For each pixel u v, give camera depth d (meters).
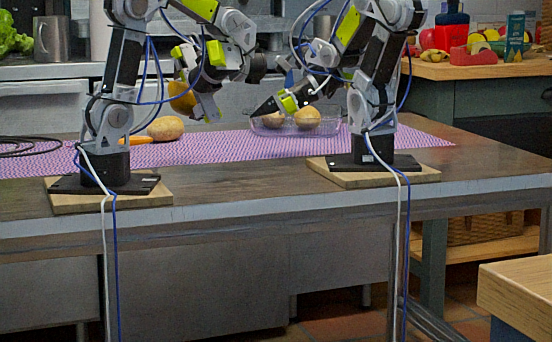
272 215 1.561
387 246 2.886
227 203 1.516
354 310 2.984
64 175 1.598
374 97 1.658
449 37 2.881
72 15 2.651
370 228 2.846
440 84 2.691
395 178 1.632
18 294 2.460
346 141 2.041
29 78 2.342
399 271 2.505
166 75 2.560
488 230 3.061
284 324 2.745
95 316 2.560
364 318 2.916
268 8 2.881
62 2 2.672
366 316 2.933
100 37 2.410
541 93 2.842
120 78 1.496
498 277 0.740
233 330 2.681
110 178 1.507
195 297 2.610
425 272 2.858
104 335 2.615
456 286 3.210
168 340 2.607
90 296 2.541
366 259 2.866
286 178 1.685
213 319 2.648
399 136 2.104
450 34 2.881
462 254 2.921
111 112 1.488
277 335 2.779
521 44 2.804
